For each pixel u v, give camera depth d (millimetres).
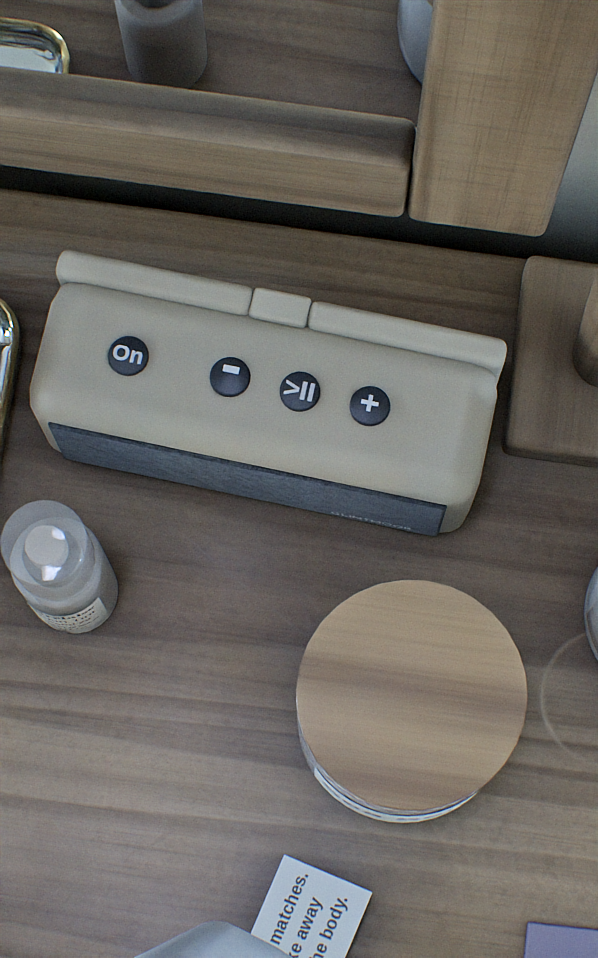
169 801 799
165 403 757
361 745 715
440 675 721
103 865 794
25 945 787
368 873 794
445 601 727
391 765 714
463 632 724
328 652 722
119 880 793
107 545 822
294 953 770
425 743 716
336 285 846
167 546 822
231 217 930
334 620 725
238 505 826
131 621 815
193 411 757
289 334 764
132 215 852
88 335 763
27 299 844
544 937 786
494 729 717
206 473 786
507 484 828
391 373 760
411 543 822
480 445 759
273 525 824
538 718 807
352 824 798
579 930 786
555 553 822
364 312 766
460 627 725
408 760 714
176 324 764
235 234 851
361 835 797
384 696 719
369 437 755
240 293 767
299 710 718
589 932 786
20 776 801
